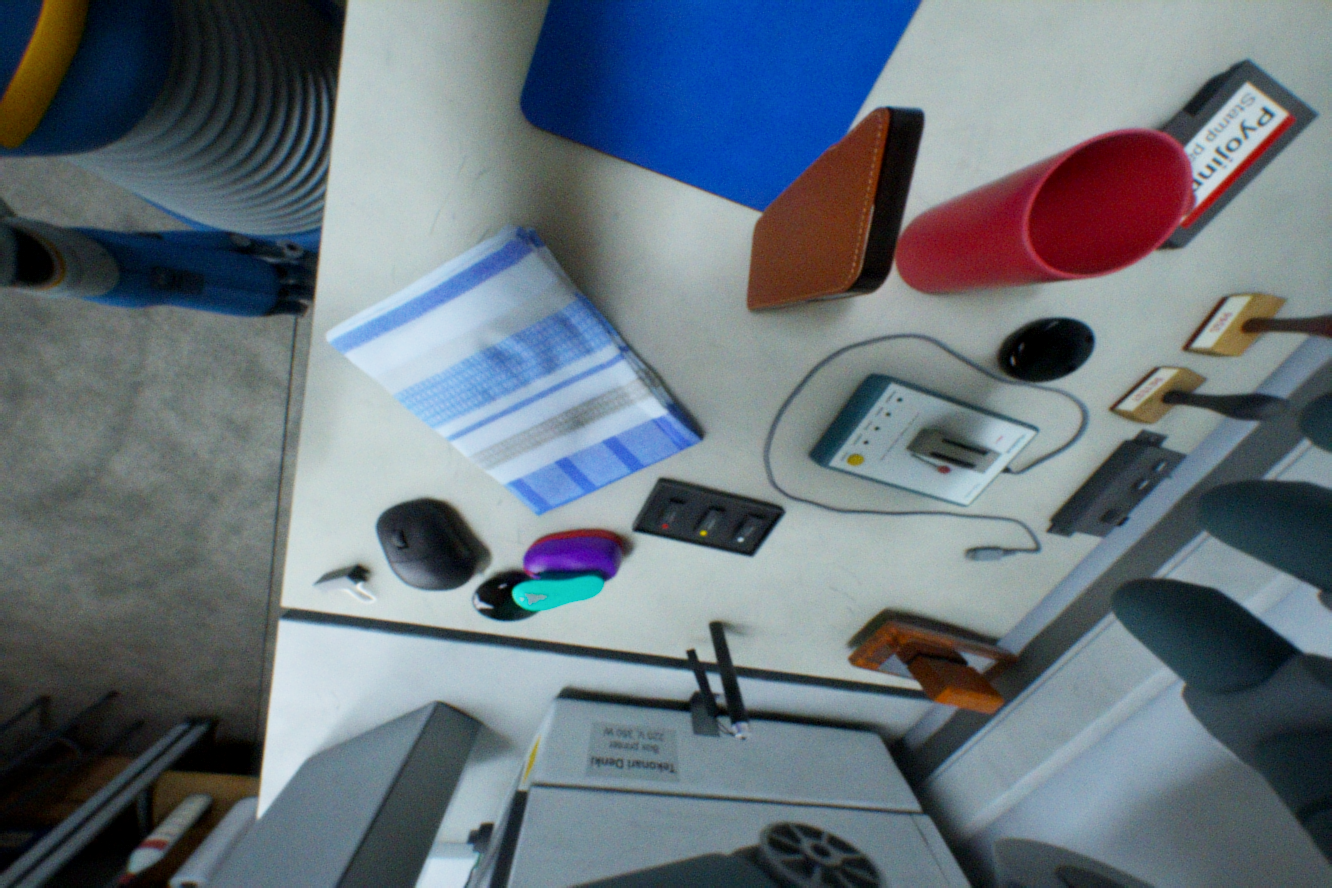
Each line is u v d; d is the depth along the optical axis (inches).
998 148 9.92
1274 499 3.27
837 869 2.00
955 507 14.23
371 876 11.57
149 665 52.22
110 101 15.21
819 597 15.54
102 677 52.53
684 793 13.85
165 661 52.13
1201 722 3.16
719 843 12.65
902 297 11.21
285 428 41.05
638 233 10.16
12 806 45.40
